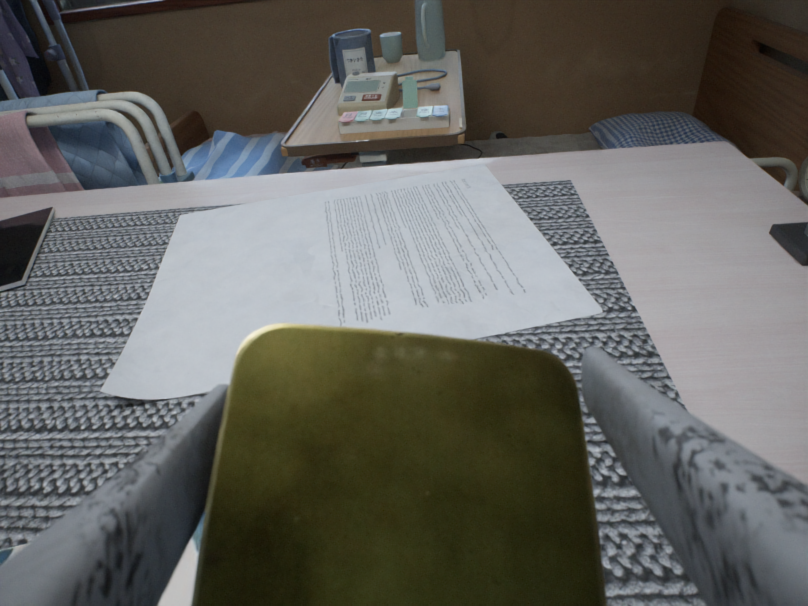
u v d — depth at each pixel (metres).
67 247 0.627
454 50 1.640
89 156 0.916
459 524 0.082
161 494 0.068
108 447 0.367
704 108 1.815
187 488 0.075
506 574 0.081
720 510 0.052
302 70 1.948
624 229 0.537
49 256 0.613
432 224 0.582
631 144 1.586
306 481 0.078
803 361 0.370
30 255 0.602
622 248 0.509
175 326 0.475
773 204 0.550
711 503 0.054
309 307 0.479
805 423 0.328
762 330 0.399
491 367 0.095
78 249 0.620
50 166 0.858
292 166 1.843
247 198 0.692
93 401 0.407
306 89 1.992
